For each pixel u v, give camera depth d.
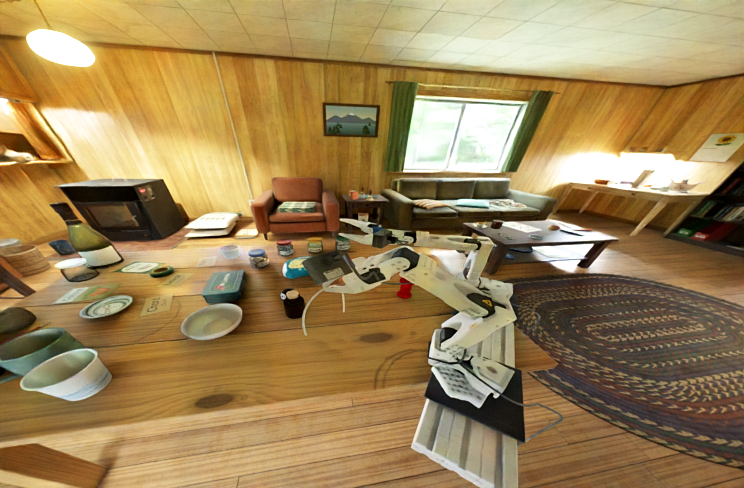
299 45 1.965
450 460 0.301
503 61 2.225
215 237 2.587
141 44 2.009
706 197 2.527
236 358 0.474
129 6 1.455
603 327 1.360
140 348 0.493
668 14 1.425
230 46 2.015
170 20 1.611
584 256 2.042
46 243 2.346
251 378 0.434
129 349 0.490
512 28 1.624
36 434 0.345
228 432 0.830
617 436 0.842
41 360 0.404
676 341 1.269
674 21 1.498
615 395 0.980
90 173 2.584
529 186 3.555
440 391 0.382
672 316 1.465
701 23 1.515
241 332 0.541
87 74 2.100
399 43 1.890
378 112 2.616
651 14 1.429
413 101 2.542
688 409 0.931
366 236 0.546
